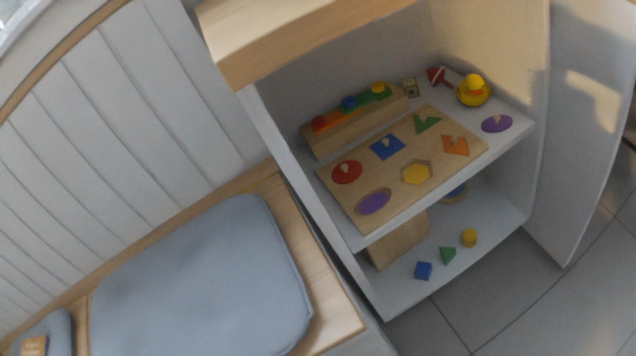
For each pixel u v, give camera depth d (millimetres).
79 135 500
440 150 581
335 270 508
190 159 643
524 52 486
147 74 508
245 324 427
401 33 681
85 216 591
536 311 693
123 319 493
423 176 563
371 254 755
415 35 697
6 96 380
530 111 559
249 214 574
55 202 537
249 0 347
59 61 408
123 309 513
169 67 520
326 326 430
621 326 537
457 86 700
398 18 656
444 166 554
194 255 556
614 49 319
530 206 735
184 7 492
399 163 593
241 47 235
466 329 743
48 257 588
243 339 412
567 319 637
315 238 547
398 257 823
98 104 490
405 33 685
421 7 660
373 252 754
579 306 642
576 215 597
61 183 529
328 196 613
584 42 372
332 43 635
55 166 501
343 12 250
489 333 711
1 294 548
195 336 433
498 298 763
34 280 594
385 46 686
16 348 517
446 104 672
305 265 509
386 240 752
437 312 805
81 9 390
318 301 460
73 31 392
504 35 508
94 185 567
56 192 528
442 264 773
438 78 685
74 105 466
